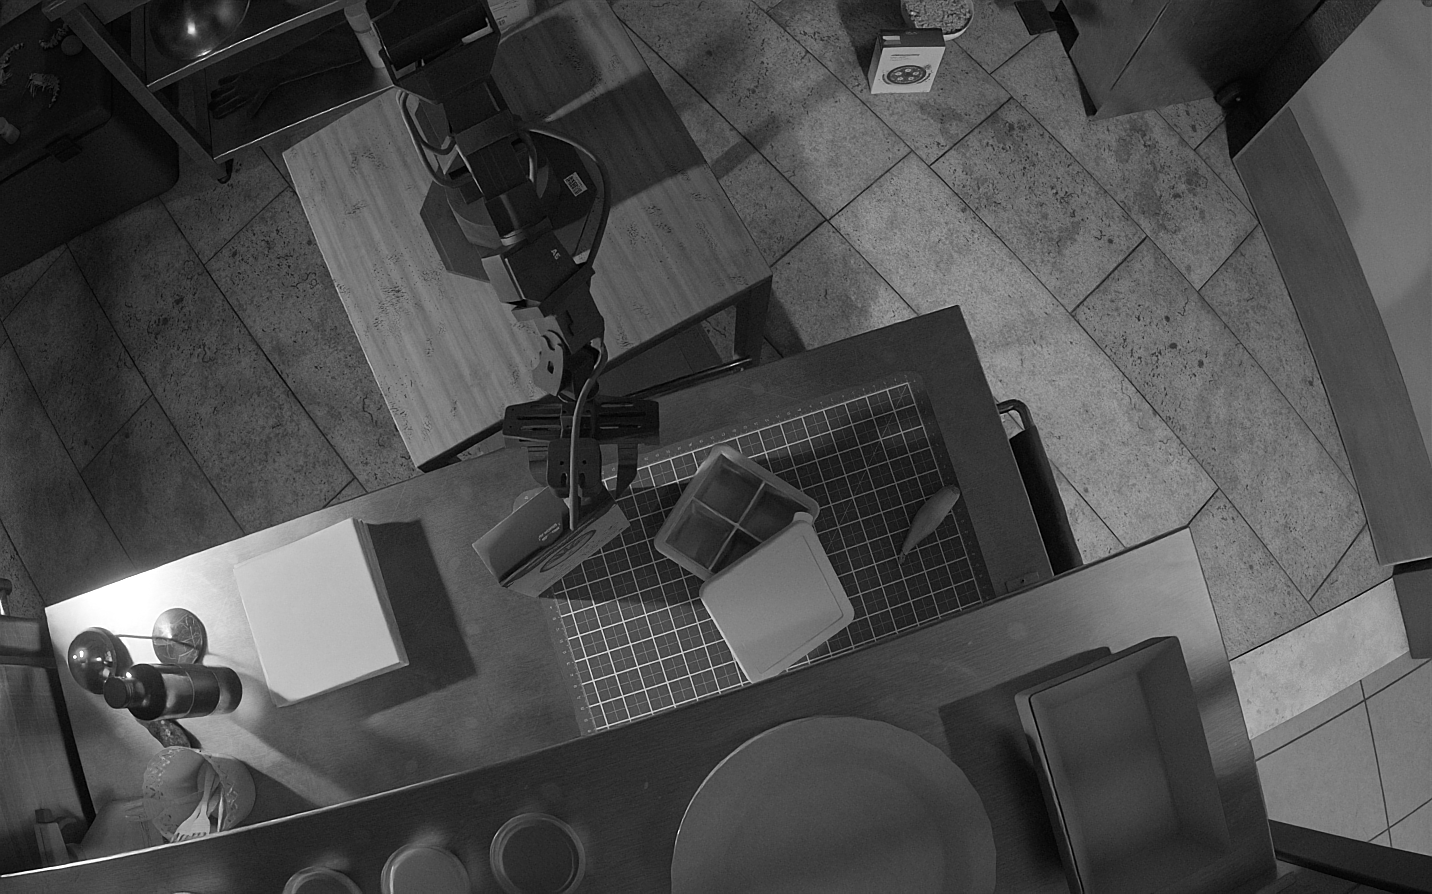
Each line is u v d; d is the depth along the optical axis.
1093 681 0.698
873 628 1.185
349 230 1.279
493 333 1.257
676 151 1.298
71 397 2.142
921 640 0.761
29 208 1.979
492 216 0.913
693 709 0.751
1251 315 2.196
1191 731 0.683
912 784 0.710
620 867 0.732
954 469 1.218
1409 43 1.472
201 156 2.077
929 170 2.238
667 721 0.750
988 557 1.202
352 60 2.132
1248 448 2.146
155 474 2.114
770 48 2.284
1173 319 2.191
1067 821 0.668
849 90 2.271
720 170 2.232
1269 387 2.169
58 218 2.083
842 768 0.716
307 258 2.196
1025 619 0.763
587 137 1.300
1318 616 2.088
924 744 0.704
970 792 0.698
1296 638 2.076
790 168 2.234
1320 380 2.174
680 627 1.183
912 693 0.754
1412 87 1.516
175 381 2.149
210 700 1.072
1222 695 0.754
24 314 2.175
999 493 1.214
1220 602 2.091
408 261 1.272
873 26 2.297
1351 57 1.664
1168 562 0.771
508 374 1.249
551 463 0.963
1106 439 2.145
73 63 1.812
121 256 2.198
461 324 1.259
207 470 2.117
